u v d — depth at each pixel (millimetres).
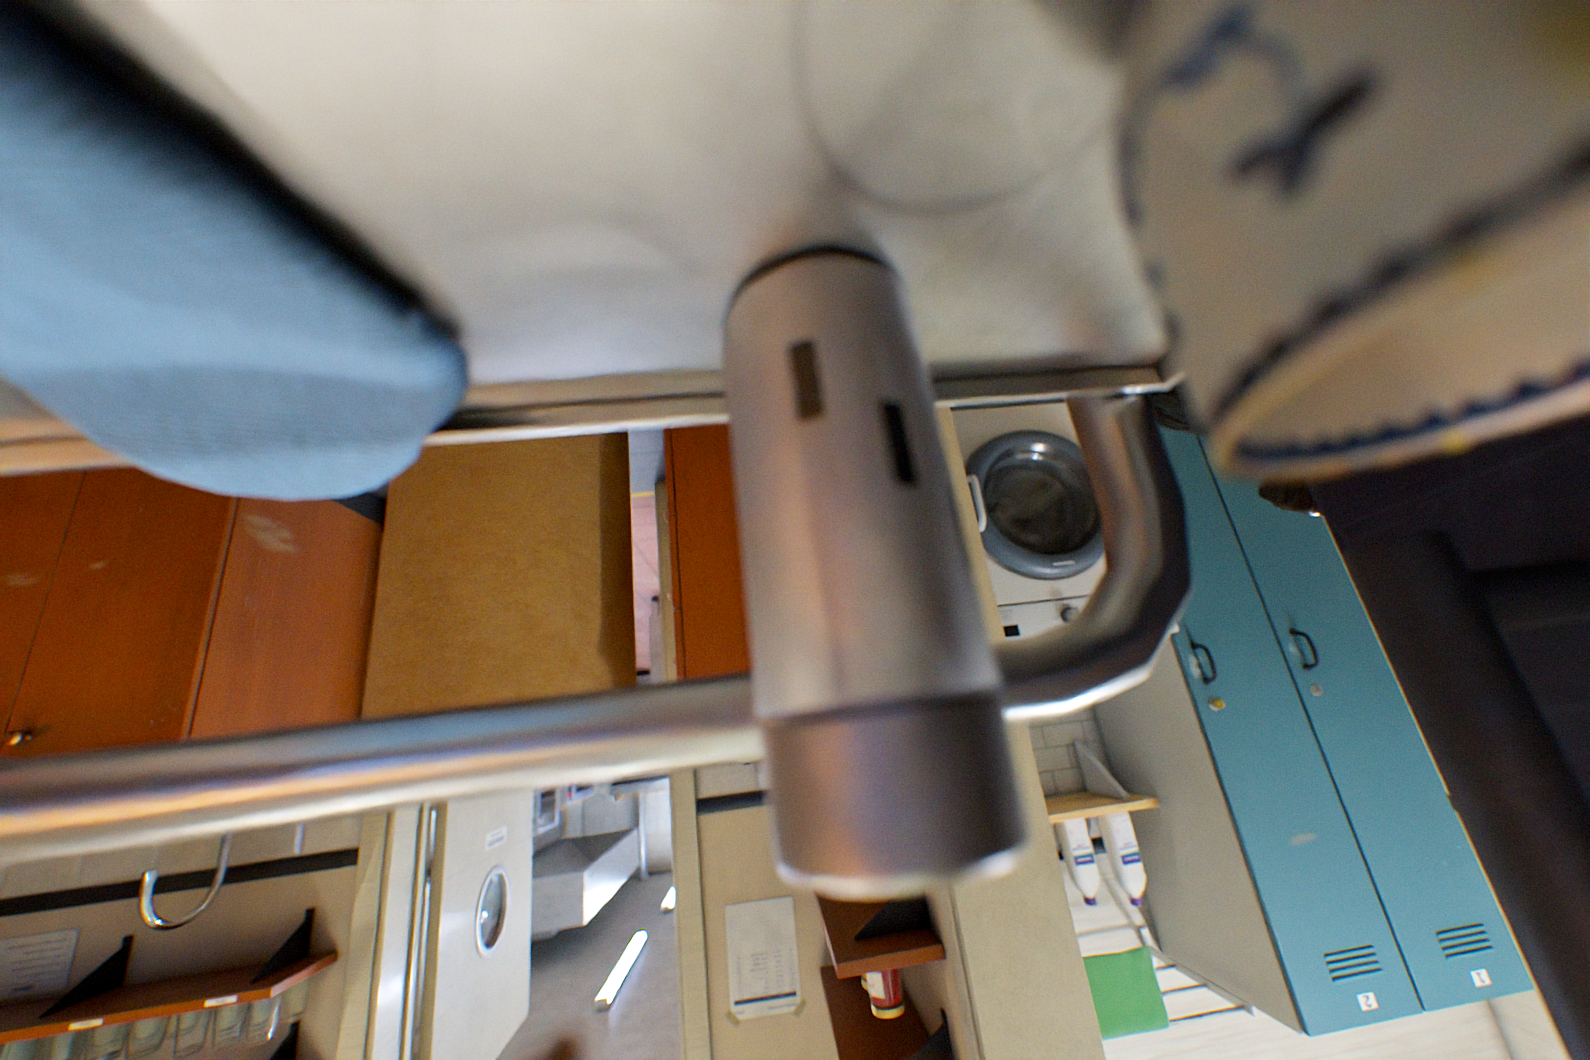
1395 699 1488
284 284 94
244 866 1588
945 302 137
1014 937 909
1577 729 157
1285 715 1454
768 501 107
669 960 4475
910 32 81
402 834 1684
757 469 110
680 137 91
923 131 95
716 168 97
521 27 75
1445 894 1340
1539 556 161
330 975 1526
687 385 156
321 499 1641
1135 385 174
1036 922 918
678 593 1181
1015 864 944
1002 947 903
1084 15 82
